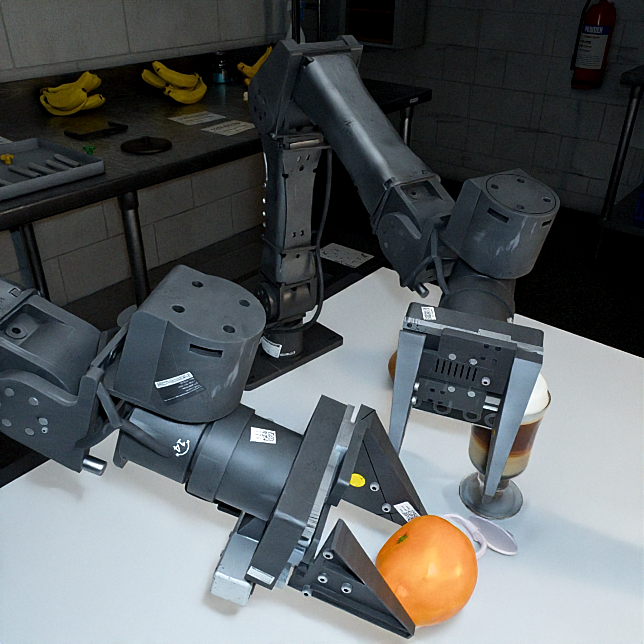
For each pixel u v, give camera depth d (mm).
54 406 350
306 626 576
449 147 4126
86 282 2328
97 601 597
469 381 474
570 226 3531
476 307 485
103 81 2089
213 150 1634
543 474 743
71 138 1719
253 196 2853
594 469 751
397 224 559
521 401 435
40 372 352
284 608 592
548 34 3474
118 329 392
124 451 375
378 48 4178
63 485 722
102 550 646
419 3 3784
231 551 405
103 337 371
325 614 587
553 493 718
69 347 370
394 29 3749
